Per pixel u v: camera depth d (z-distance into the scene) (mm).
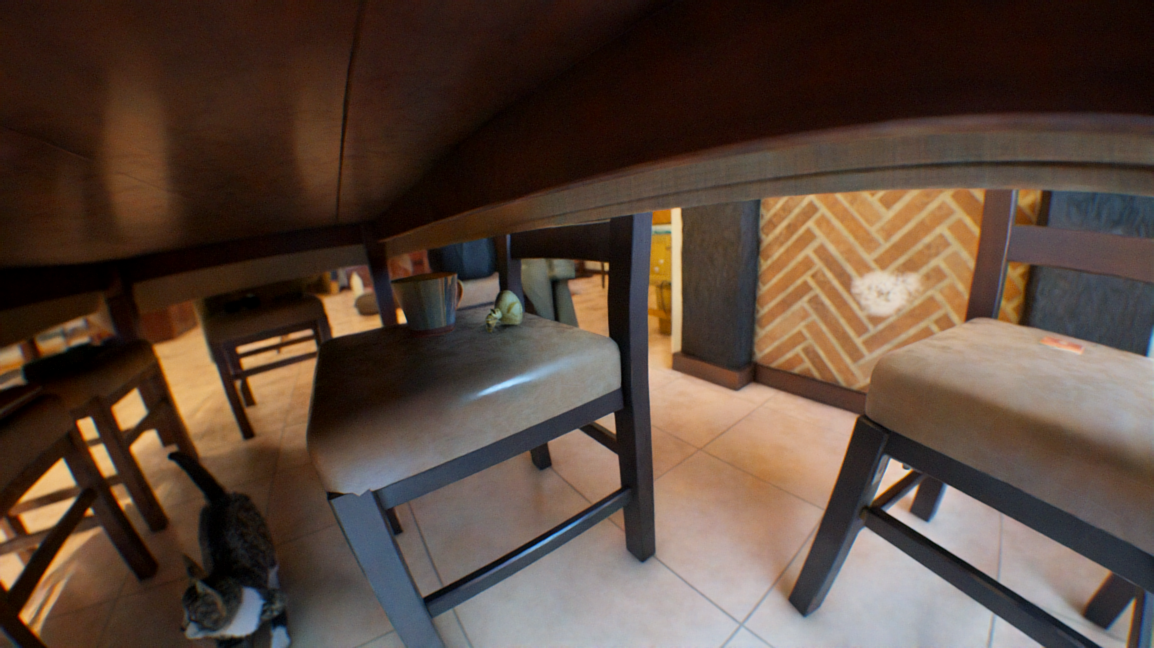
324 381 377
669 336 1977
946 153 151
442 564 635
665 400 1252
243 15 114
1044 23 57
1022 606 208
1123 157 82
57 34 64
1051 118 67
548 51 216
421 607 359
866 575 522
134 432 638
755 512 716
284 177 434
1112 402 175
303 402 1383
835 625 451
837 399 1080
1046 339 316
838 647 417
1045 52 61
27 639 169
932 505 581
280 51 154
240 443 1055
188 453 899
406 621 350
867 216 901
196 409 1324
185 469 448
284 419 1233
